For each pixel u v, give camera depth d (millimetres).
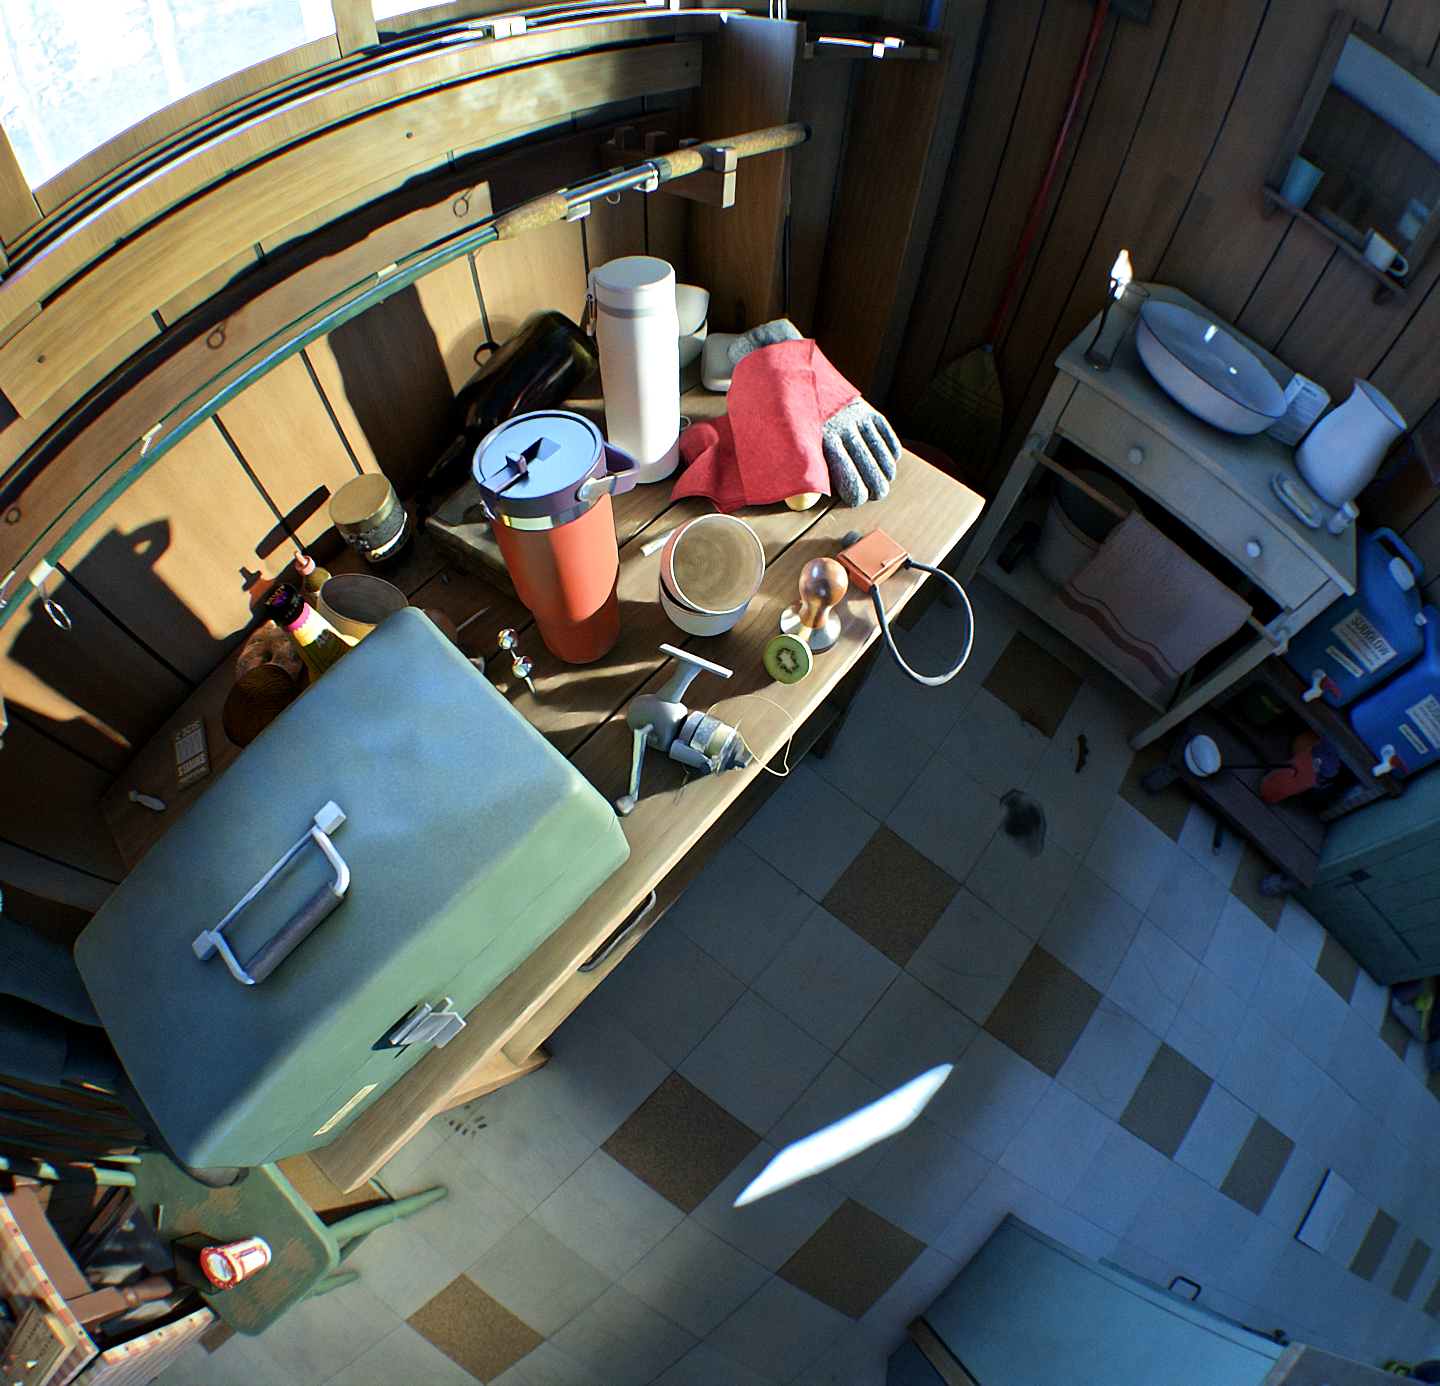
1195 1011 1189
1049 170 917
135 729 525
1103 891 1328
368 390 557
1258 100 516
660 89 497
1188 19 472
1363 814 1107
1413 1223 739
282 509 559
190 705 567
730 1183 1045
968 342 1445
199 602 529
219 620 565
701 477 683
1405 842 910
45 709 404
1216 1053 1136
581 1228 983
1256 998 1190
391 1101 423
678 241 743
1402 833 919
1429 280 497
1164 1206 968
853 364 1186
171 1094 250
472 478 637
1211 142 657
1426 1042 1050
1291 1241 846
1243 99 536
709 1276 946
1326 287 696
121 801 511
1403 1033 1079
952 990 1232
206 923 303
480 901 342
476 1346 818
